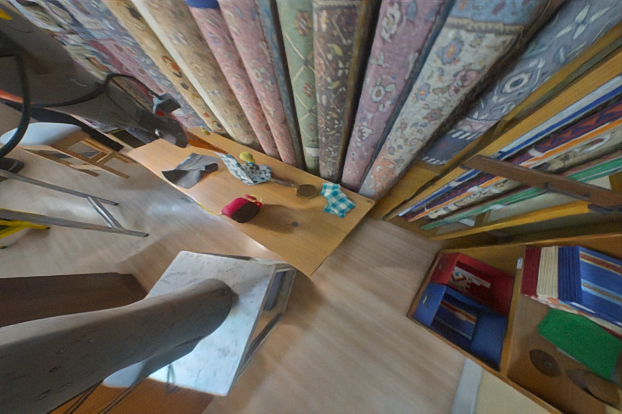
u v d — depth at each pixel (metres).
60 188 1.243
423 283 1.116
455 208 1.107
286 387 0.840
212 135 0.802
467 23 0.167
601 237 0.500
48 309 0.713
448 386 0.837
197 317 0.399
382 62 0.249
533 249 0.638
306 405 0.803
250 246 1.314
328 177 0.633
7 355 0.166
